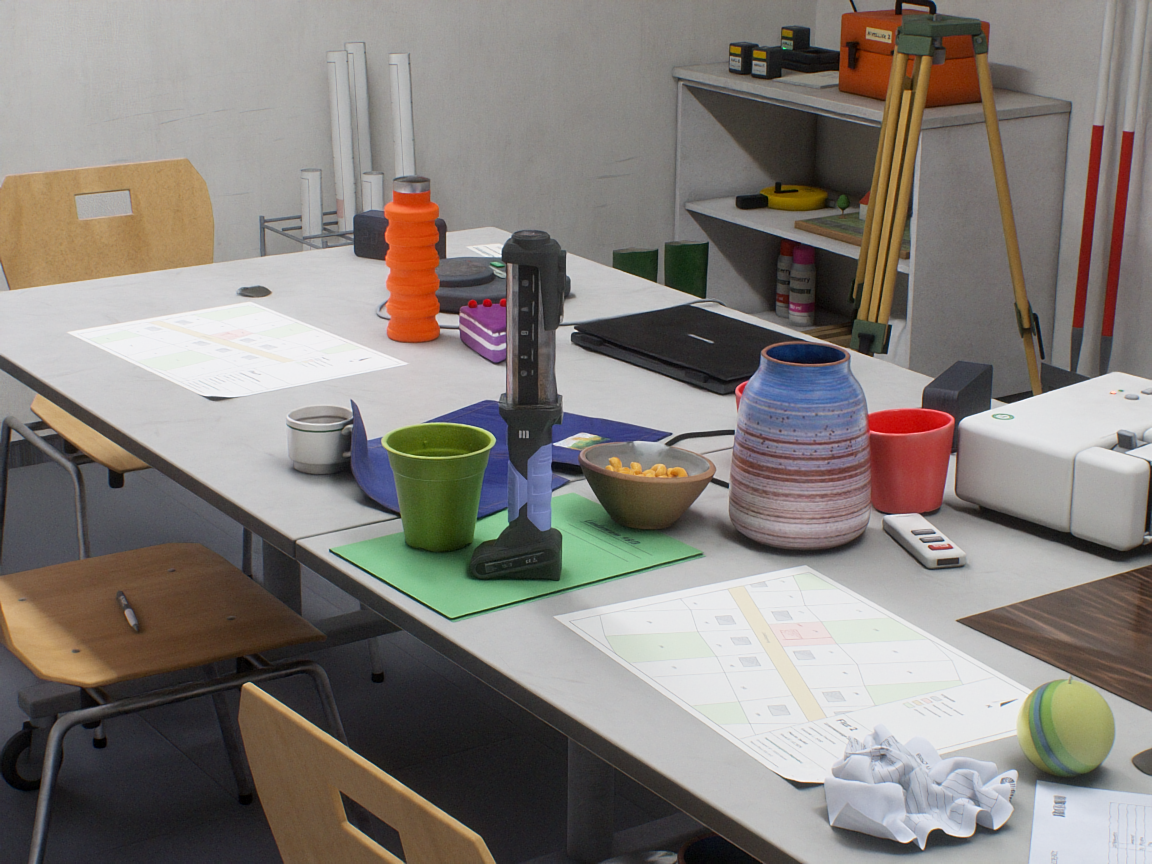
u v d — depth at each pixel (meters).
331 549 2.329
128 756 3.550
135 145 4.885
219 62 4.948
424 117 5.280
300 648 3.616
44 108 4.747
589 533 2.383
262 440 2.690
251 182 5.066
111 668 2.748
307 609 4.144
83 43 4.759
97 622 2.887
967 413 2.714
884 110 4.630
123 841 3.281
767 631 2.138
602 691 2.003
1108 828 1.762
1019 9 5.271
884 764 1.786
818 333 5.675
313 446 2.552
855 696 1.997
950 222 5.059
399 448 2.353
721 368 2.920
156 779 3.474
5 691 3.782
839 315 5.951
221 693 3.312
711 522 2.430
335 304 3.321
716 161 5.764
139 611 2.924
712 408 2.835
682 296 3.389
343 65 4.930
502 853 3.258
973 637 2.130
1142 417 2.451
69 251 3.882
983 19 5.374
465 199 5.402
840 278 5.946
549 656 2.076
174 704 3.739
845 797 1.759
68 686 3.425
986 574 2.289
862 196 5.820
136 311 3.269
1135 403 2.501
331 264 3.565
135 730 3.641
